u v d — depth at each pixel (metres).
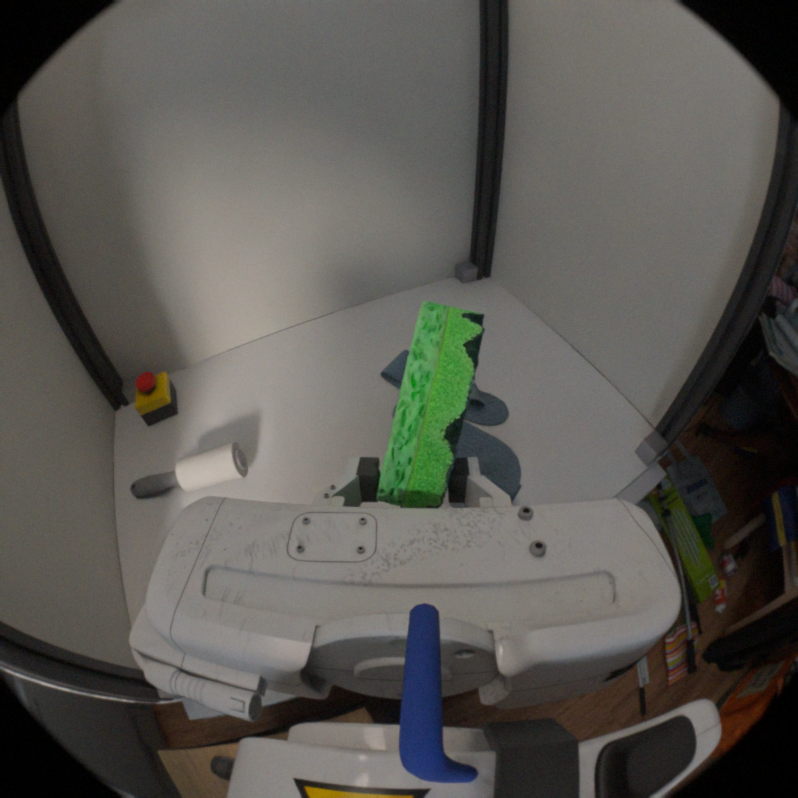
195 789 0.264
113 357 0.596
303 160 0.541
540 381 0.650
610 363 0.628
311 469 0.548
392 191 0.657
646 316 0.514
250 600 0.109
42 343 0.390
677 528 1.089
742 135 0.215
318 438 0.584
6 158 0.215
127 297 0.541
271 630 0.097
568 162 0.517
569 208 0.569
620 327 0.576
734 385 1.311
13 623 0.148
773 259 0.243
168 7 0.223
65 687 0.158
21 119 0.200
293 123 0.485
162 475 0.503
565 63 0.392
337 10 0.352
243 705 0.081
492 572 0.116
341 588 0.116
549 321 0.747
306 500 0.514
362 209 0.658
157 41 0.265
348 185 0.611
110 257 0.477
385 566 0.121
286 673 0.089
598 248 0.551
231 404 0.634
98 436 0.523
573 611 0.100
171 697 0.292
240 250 0.603
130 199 0.434
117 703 0.578
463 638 0.087
